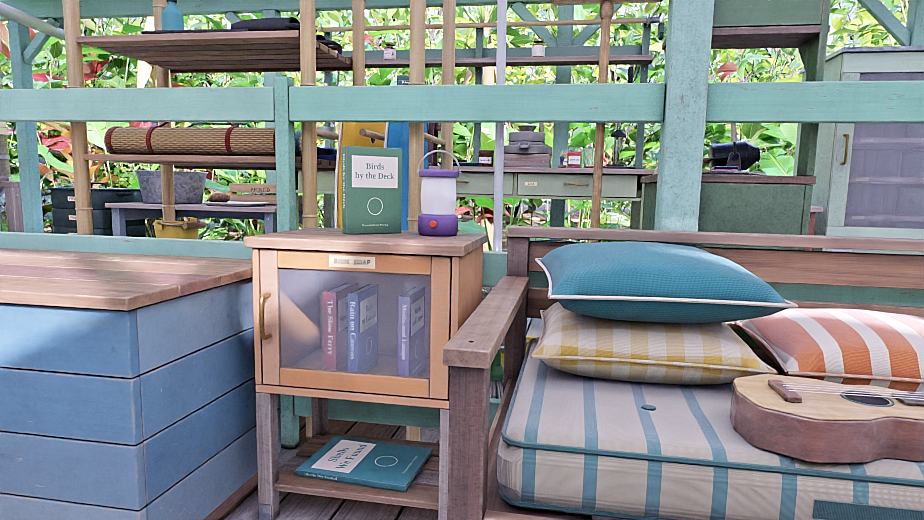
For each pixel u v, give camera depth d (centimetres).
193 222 208.4
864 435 78.1
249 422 141.6
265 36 166.6
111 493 106.5
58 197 355.5
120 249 175.5
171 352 112.7
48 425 107.1
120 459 105.2
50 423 107.0
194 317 119.1
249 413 141.4
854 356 99.8
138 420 104.8
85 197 183.7
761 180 148.3
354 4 199.9
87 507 107.9
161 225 204.3
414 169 163.0
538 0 351.6
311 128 167.4
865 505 77.4
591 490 84.1
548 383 108.9
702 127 140.2
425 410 164.6
